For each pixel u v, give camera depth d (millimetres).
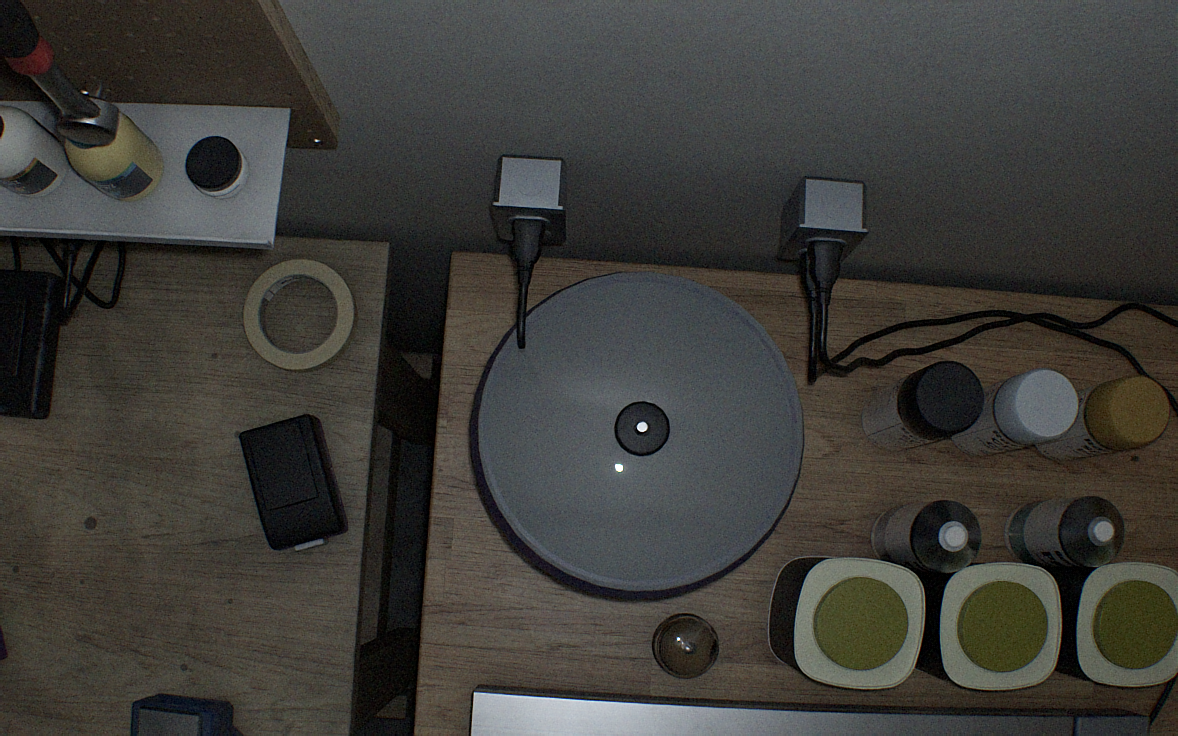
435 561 1239
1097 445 1117
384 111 915
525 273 1012
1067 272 1248
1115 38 678
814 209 994
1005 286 1336
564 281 1281
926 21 688
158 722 1089
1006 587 1078
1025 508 1214
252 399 1241
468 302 1277
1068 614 1111
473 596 1234
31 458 1230
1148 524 1248
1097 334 1277
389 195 1150
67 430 1235
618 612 1233
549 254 1349
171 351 1247
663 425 994
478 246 1333
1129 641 1071
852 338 1274
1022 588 1078
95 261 1169
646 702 1155
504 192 994
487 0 708
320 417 1239
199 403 1240
